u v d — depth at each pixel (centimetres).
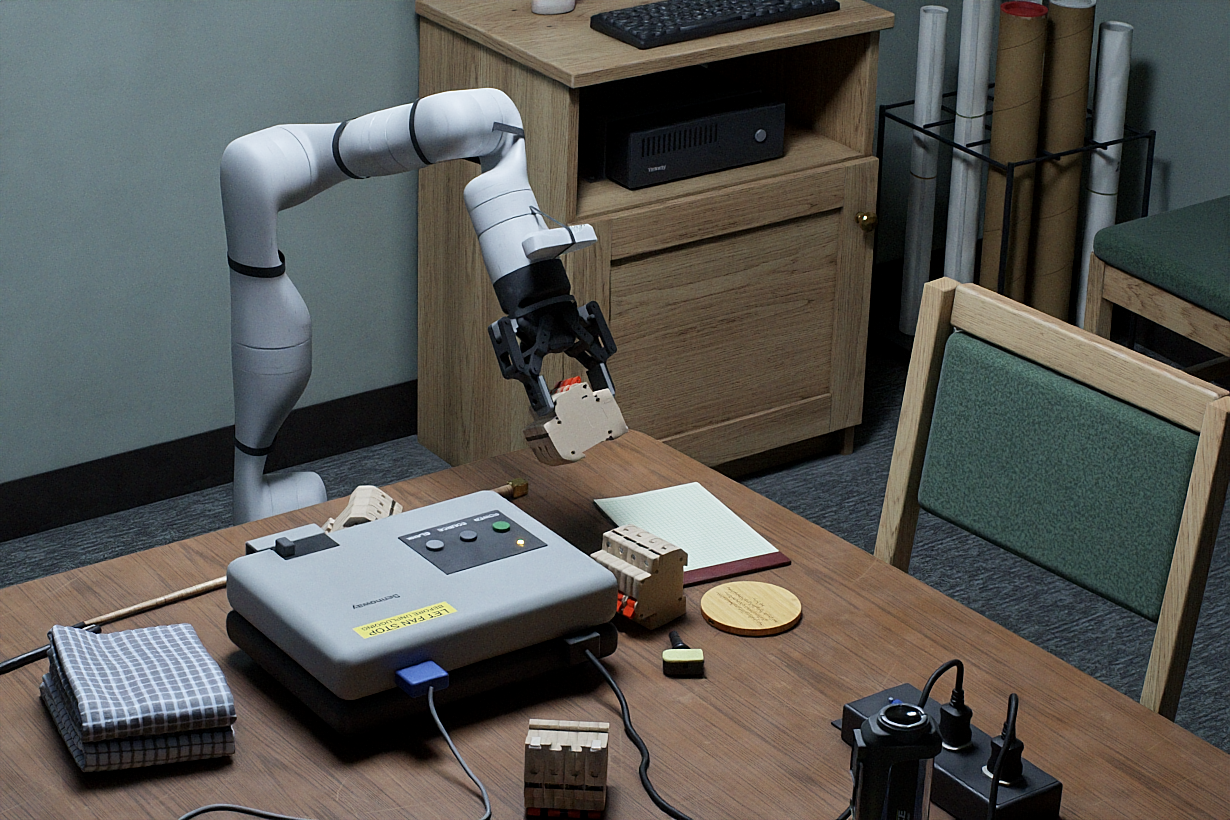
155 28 452.9
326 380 495.7
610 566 296.1
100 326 466.5
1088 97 551.1
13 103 443.3
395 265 495.4
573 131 448.8
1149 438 333.9
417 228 495.3
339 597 279.5
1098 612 458.5
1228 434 325.4
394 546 289.2
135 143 458.2
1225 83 520.6
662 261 466.6
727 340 480.5
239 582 284.0
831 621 299.7
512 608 279.5
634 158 463.3
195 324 476.7
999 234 516.6
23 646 290.2
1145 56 536.0
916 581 307.9
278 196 329.8
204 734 270.7
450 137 308.3
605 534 298.2
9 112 443.5
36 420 465.8
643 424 476.6
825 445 508.0
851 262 489.0
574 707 283.0
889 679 289.3
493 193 308.1
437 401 498.8
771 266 480.2
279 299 335.3
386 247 493.1
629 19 460.0
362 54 476.6
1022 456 348.3
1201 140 528.9
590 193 464.5
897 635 297.3
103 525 476.3
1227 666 443.6
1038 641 449.7
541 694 285.1
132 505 481.7
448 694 278.1
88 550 468.3
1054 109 514.2
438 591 281.1
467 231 478.7
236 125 467.7
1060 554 345.6
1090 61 512.4
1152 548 335.3
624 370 470.2
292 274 484.1
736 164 475.7
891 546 363.9
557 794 262.7
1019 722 282.3
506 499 322.6
